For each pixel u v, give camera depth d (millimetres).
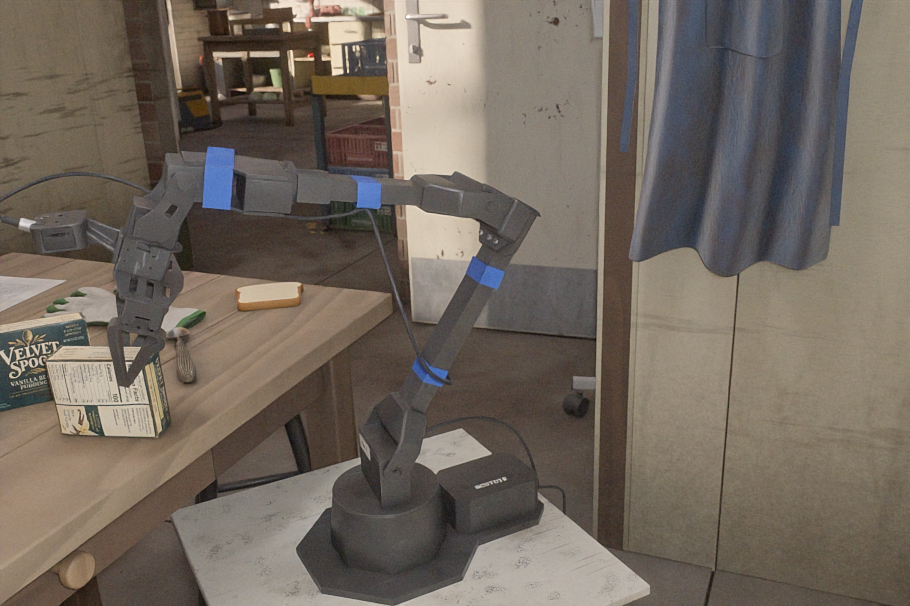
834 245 1542
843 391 1618
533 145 2867
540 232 2958
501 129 2884
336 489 1019
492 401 2623
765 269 1601
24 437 919
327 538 1053
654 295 1699
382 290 3619
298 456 1711
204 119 8104
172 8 10250
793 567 1772
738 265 1526
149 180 3810
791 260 1484
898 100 1431
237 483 1923
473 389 2705
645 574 1838
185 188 818
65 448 892
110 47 3531
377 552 979
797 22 1417
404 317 857
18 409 982
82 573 831
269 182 822
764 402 1683
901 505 1645
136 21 3570
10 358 965
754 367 1669
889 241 1505
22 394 982
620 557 1894
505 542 1048
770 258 1556
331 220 4530
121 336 848
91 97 3468
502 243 947
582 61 2729
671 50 1452
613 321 1751
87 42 3422
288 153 6751
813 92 1420
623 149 1587
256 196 823
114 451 883
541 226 2950
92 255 3555
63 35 3313
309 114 8815
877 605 1723
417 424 974
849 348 1589
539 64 2774
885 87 1432
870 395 1602
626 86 1543
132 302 795
